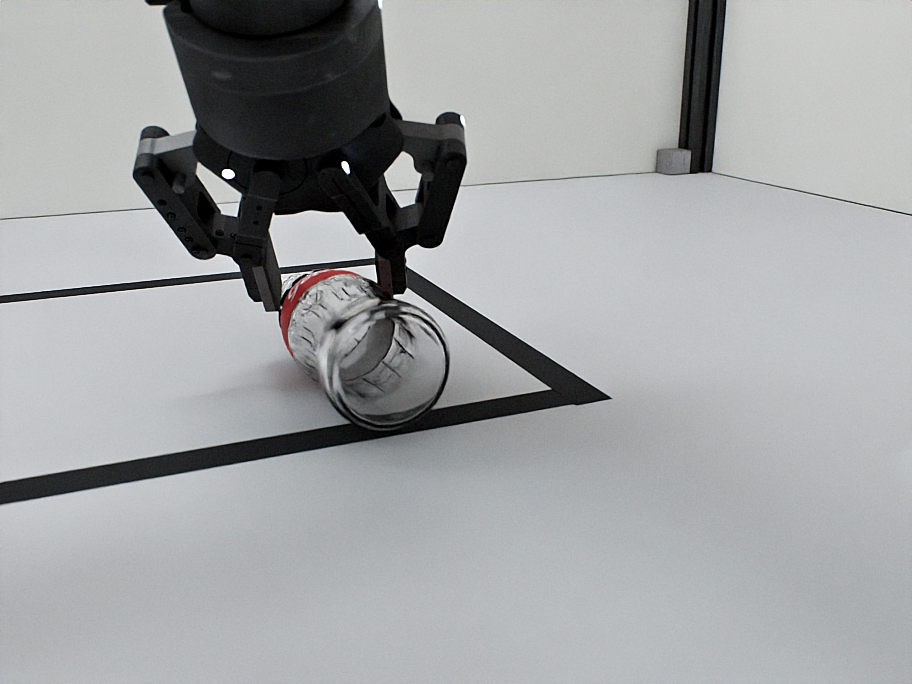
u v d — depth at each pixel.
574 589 0.263
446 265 0.631
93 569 0.274
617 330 0.491
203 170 0.852
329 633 0.244
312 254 0.665
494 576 0.269
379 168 0.365
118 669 0.231
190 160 0.364
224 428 0.372
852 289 0.566
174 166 0.366
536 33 0.938
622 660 0.233
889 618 0.249
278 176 0.354
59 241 0.712
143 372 0.434
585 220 0.779
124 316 0.521
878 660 0.232
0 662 0.234
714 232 0.730
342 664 0.232
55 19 0.768
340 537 0.291
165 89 0.818
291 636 0.243
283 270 0.619
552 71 0.958
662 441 0.358
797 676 0.227
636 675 0.228
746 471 0.333
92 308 0.536
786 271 0.610
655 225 0.757
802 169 0.908
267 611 0.254
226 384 0.419
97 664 0.233
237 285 0.584
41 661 0.234
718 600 0.257
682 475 0.330
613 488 0.321
